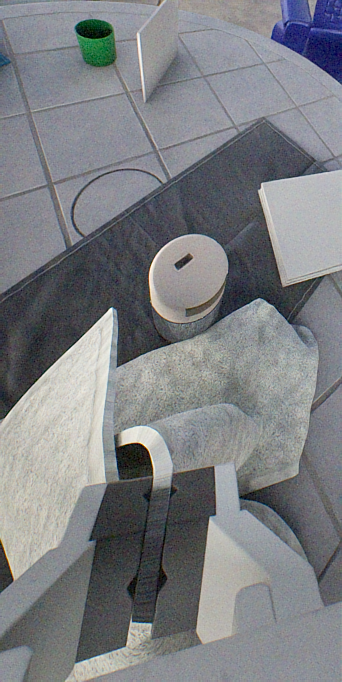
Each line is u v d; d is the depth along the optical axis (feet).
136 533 0.226
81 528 0.224
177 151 1.510
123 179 1.361
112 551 0.220
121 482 0.262
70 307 1.058
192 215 1.348
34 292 1.056
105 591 0.216
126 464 0.711
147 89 1.591
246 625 0.176
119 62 1.728
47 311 1.036
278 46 2.194
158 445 0.314
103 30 1.676
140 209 1.304
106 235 1.214
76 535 0.220
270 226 1.363
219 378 0.959
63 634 0.197
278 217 1.357
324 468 1.002
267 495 0.934
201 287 0.869
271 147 1.669
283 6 2.888
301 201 1.433
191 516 0.239
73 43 1.717
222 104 1.759
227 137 1.635
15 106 1.419
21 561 0.465
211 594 0.223
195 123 1.631
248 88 1.880
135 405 0.899
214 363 0.971
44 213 1.203
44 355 0.974
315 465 1.000
